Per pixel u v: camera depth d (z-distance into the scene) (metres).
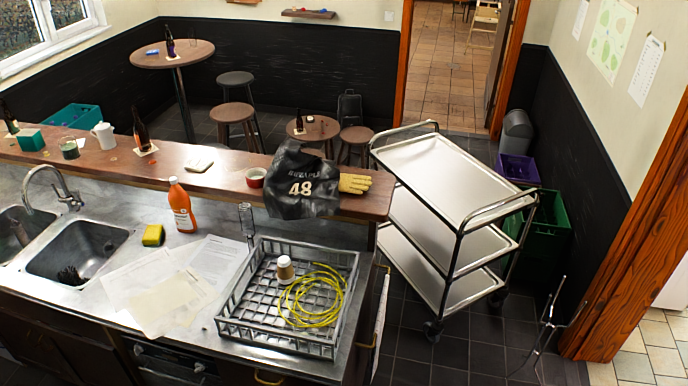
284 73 4.397
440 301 2.314
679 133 1.428
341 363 1.273
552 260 2.584
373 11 3.818
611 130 2.090
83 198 1.921
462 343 2.349
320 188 1.629
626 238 1.743
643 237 1.700
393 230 2.789
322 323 1.370
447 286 2.034
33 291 1.456
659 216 1.612
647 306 1.913
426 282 2.425
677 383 2.093
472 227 1.863
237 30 4.233
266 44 4.251
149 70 4.342
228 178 1.721
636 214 1.685
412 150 2.430
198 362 1.509
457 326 2.443
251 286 1.515
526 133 3.540
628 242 1.740
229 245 1.685
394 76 4.136
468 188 2.129
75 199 1.914
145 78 4.301
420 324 2.454
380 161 2.310
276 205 1.605
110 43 3.717
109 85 3.804
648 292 1.863
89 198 1.922
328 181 1.647
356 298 1.478
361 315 1.532
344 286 1.521
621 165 1.925
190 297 1.466
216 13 4.174
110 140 1.886
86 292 1.467
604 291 1.922
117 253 1.634
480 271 2.500
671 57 1.553
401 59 4.004
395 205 2.508
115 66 3.837
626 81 1.967
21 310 1.652
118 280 1.519
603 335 2.095
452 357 2.276
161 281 1.522
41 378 2.080
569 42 2.996
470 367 2.226
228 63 4.480
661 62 1.633
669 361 2.209
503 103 4.018
